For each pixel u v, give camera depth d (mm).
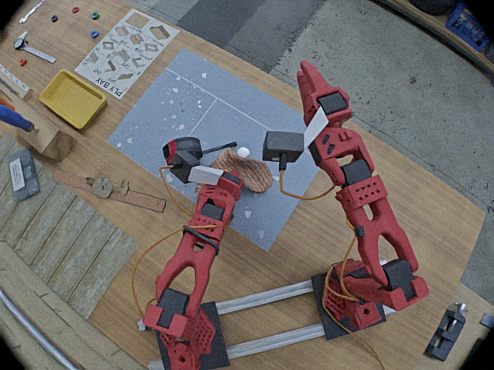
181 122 610
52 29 688
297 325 516
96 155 598
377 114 1586
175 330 273
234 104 619
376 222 294
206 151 591
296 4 1779
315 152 315
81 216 567
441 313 513
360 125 1570
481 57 1537
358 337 473
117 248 551
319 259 544
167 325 280
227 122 609
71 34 679
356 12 1765
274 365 499
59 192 579
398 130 1562
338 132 307
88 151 600
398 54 1685
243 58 1678
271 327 516
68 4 709
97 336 499
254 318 520
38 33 687
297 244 551
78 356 411
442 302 518
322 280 510
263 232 554
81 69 650
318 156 310
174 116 614
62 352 392
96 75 645
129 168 590
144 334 514
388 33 1724
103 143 604
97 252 550
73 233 559
